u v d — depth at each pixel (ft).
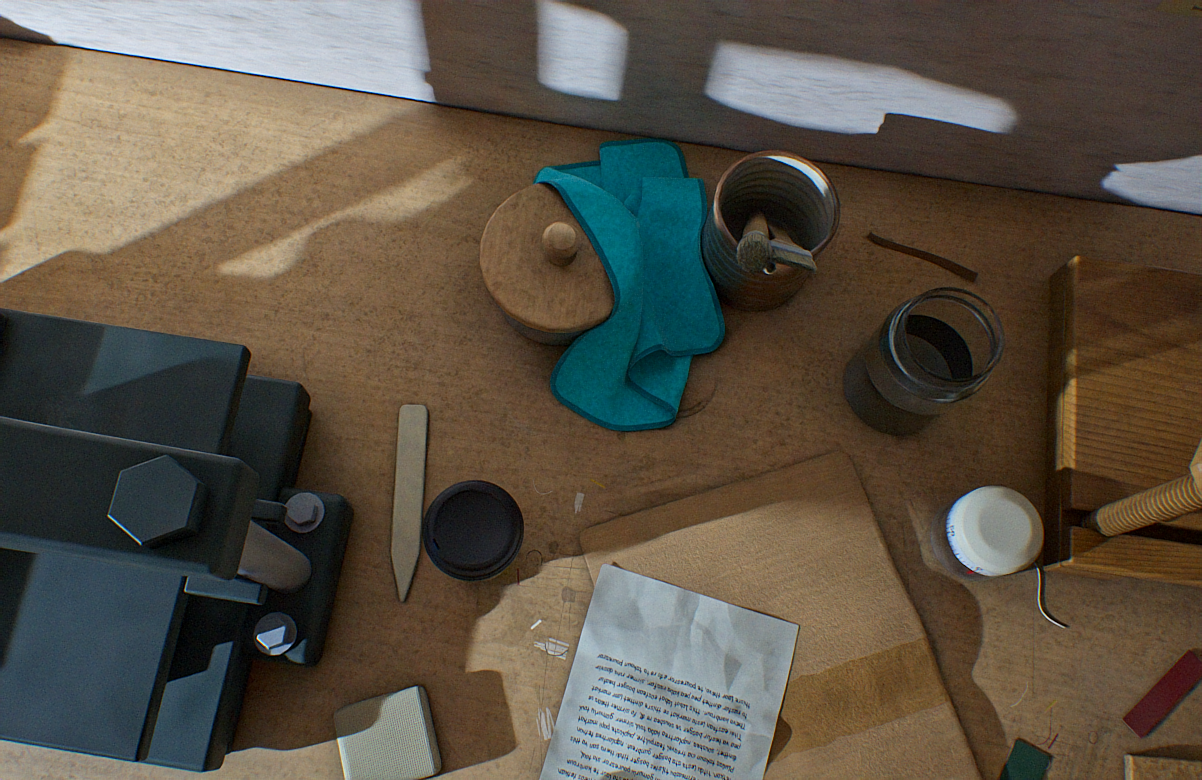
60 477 1.648
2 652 2.050
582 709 2.533
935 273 2.897
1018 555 2.480
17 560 2.101
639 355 2.705
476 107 3.006
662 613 2.581
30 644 2.056
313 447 2.708
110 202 2.885
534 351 2.799
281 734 2.509
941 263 2.903
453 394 2.759
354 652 2.566
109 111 2.963
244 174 2.921
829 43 2.509
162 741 2.343
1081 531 2.554
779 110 2.798
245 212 2.889
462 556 2.289
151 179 2.908
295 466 2.652
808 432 2.757
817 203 2.691
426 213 2.905
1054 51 2.421
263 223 2.881
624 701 2.514
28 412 2.186
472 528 2.310
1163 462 2.609
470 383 2.769
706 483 2.710
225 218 2.882
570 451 2.724
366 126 2.975
